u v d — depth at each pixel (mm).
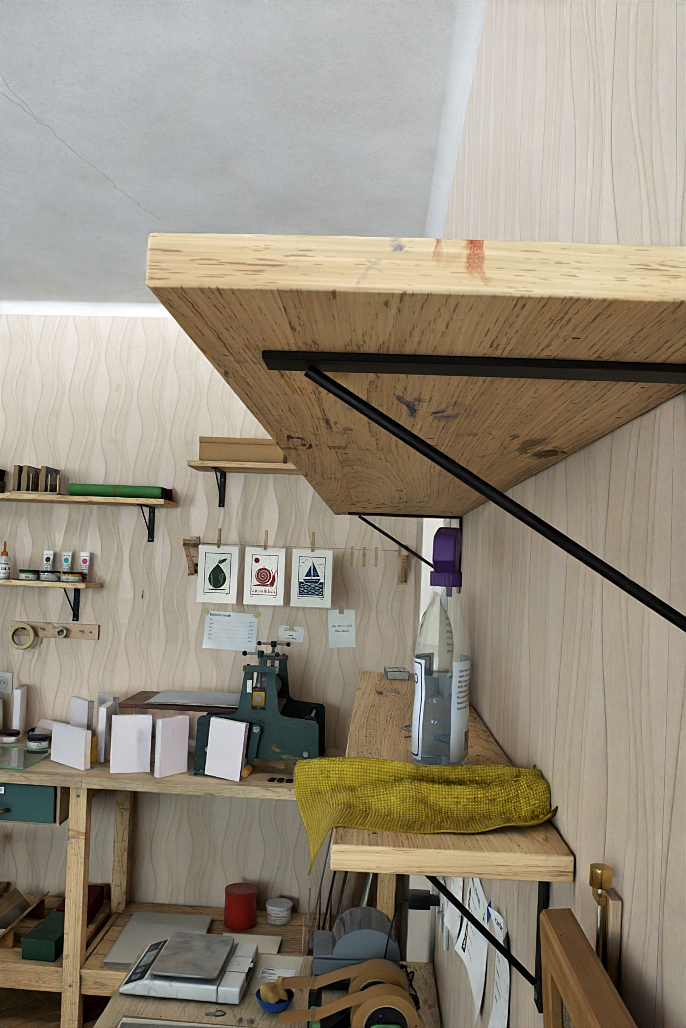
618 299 296
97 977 2812
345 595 3436
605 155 623
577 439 612
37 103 1943
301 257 300
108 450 3508
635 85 549
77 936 2804
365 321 337
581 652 644
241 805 3412
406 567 3413
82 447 3513
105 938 3041
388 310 321
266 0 1551
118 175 2310
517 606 942
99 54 1741
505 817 710
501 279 297
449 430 596
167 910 3315
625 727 524
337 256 300
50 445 3520
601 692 583
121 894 3327
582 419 531
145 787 2784
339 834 657
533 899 782
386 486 1041
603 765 569
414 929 2661
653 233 504
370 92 1851
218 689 3439
